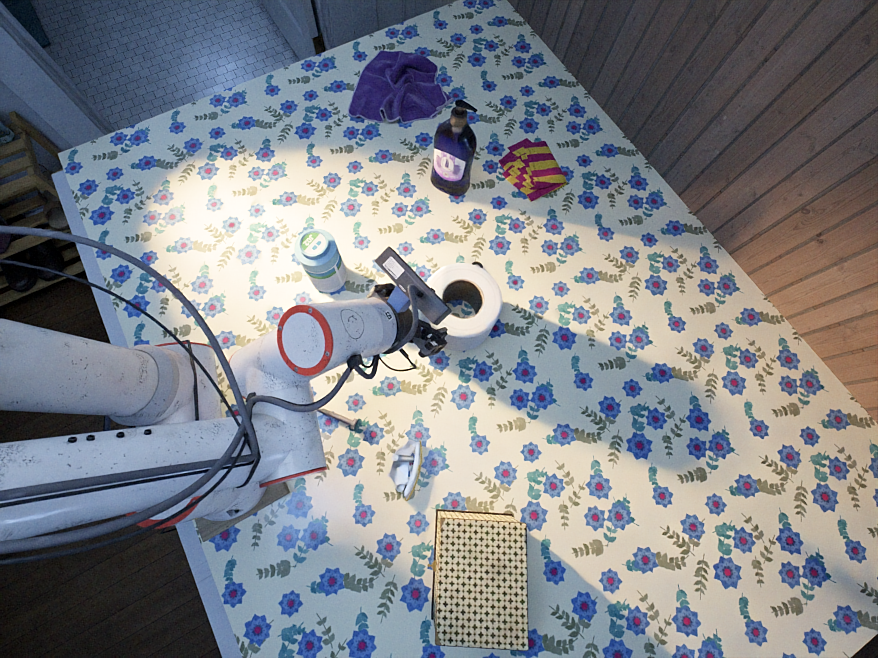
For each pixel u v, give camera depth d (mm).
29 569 1360
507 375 852
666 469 802
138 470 341
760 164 804
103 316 873
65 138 1430
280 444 461
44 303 1647
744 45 735
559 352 871
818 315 842
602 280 925
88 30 2106
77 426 1504
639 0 861
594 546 757
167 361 580
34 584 1347
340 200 973
